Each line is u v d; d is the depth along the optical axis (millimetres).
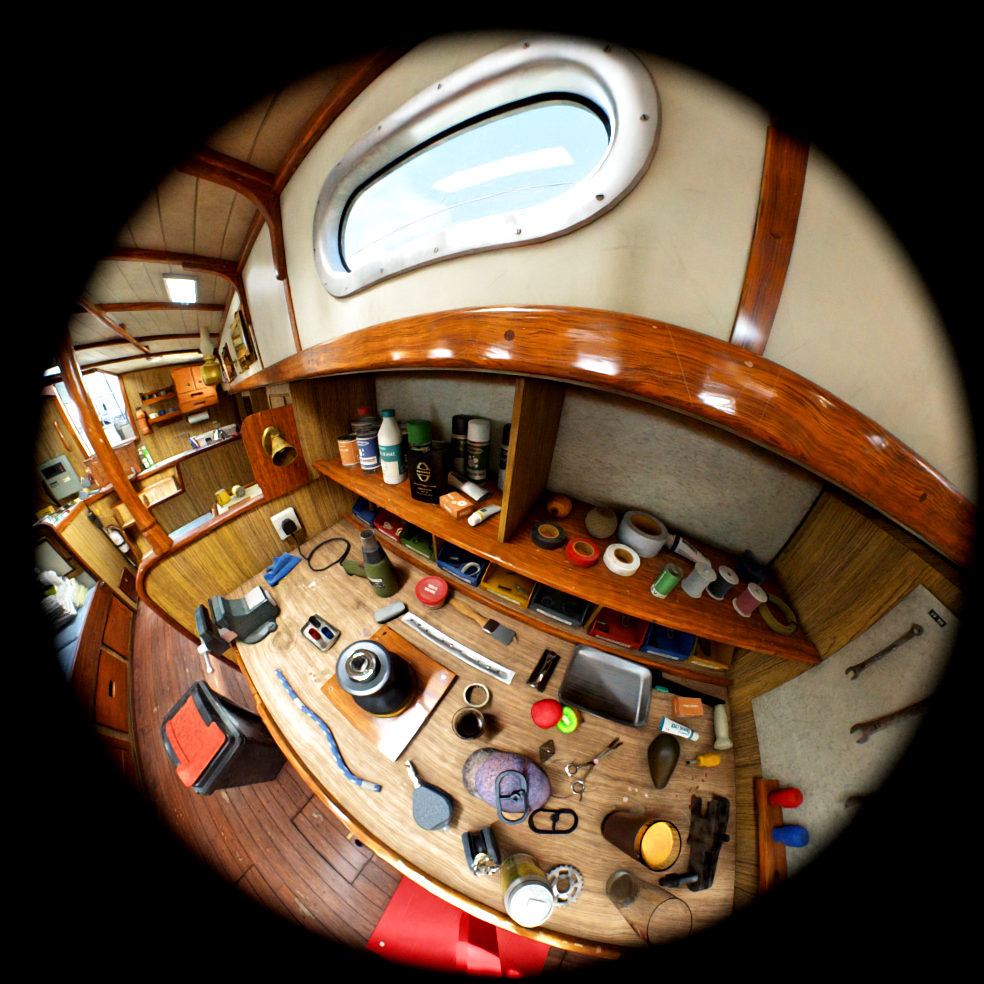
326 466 590
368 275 172
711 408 115
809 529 276
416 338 189
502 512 371
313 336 279
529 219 99
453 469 620
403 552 673
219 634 257
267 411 415
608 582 341
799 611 241
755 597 253
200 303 290
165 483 848
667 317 112
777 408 88
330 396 584
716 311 91
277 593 459
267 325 327
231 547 399
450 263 146
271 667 296
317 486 659
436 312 170
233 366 705
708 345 97
